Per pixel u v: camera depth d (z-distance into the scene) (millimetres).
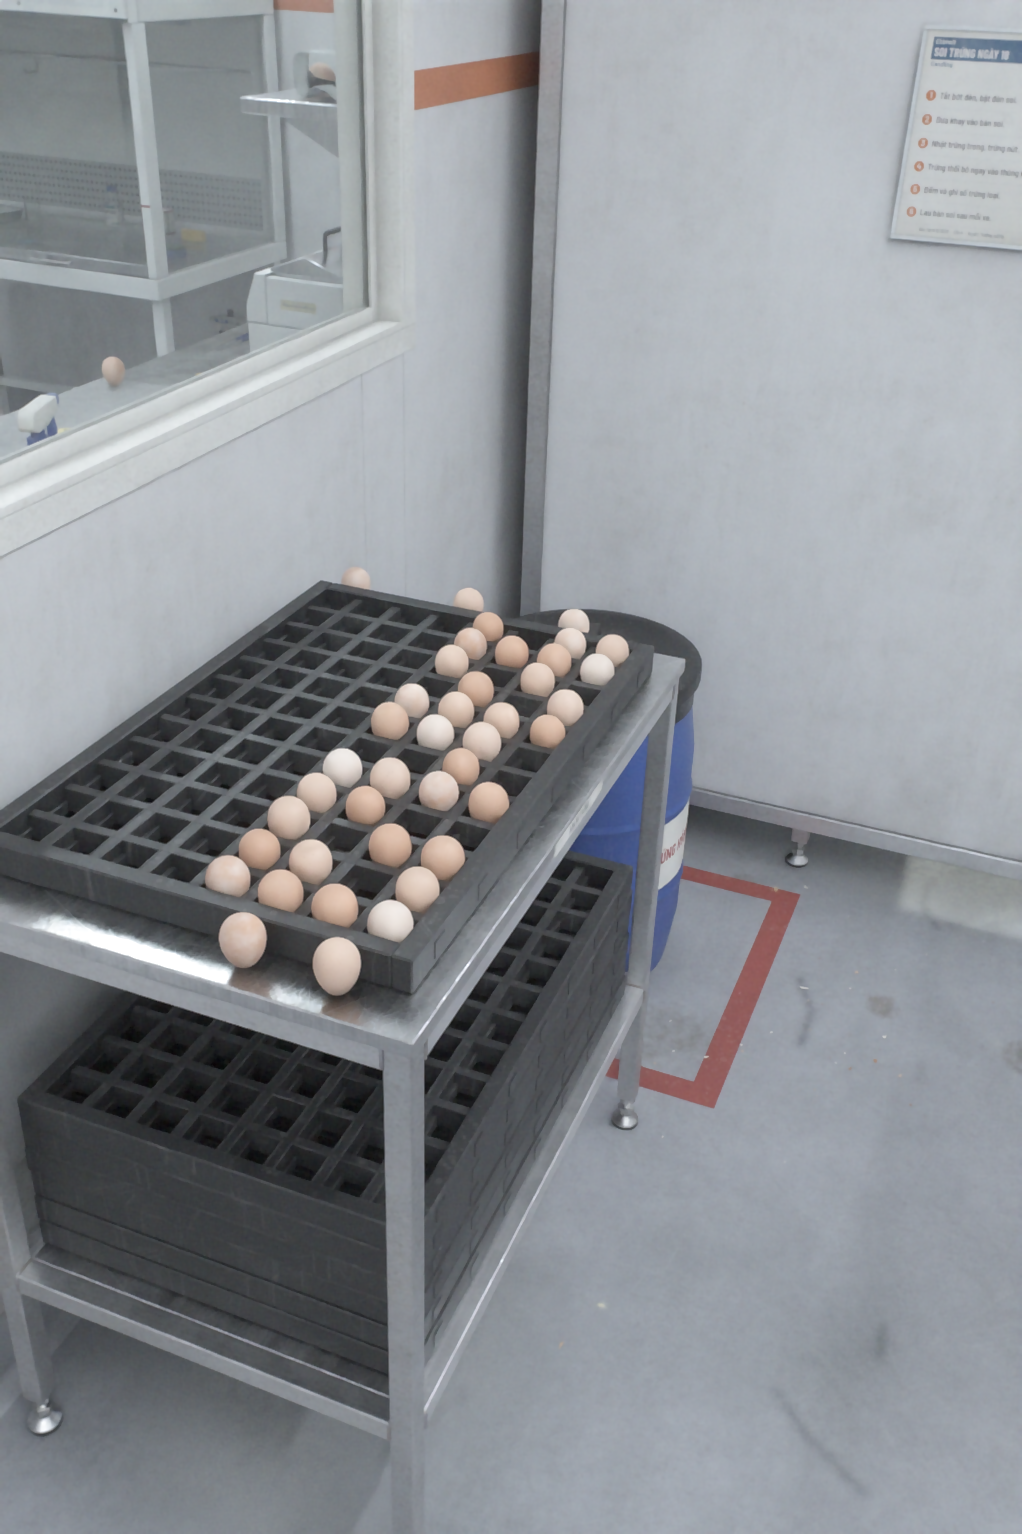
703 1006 2660
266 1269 1621
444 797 1551
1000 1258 2173
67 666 1719
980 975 2767
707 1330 2043
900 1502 1832
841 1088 2481
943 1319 2074
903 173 2328
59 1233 1745
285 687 1843
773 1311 2075
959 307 2401
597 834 2458
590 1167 2304
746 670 2861
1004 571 2575
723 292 2536
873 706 2793
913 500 2578
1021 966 2796
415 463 2515
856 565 2674
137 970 1369
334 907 1355
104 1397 1924
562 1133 1953
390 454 2414
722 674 2885
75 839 1505
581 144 2512
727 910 2926
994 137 2258
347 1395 1598
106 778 1617
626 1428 1907
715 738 2960
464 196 2468
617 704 1792
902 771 2833
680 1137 2368
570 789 1659
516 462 2977
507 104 2552
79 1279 1723
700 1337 2033
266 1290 1637
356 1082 1700
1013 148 2255
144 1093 1670
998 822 2806
